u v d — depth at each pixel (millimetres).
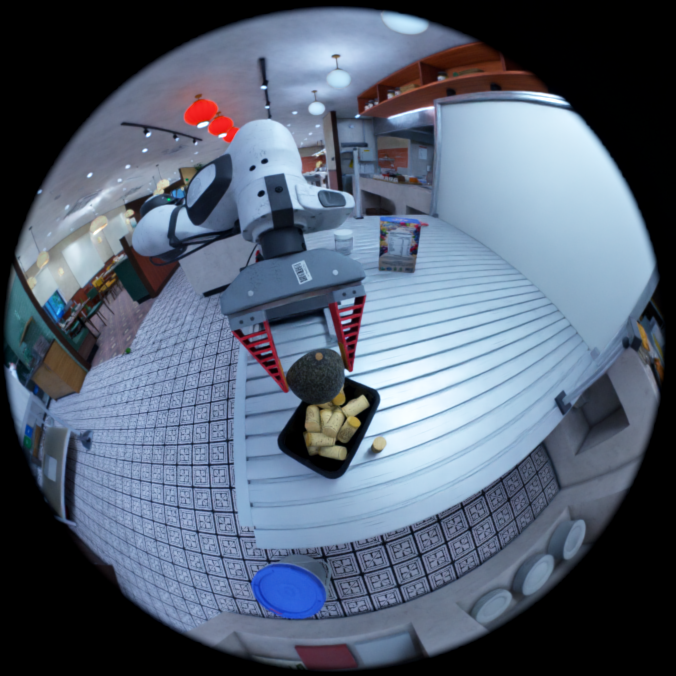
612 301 206
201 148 2583
